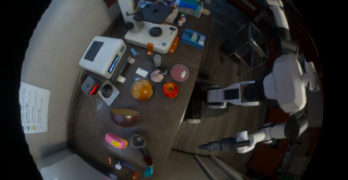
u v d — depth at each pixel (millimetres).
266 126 391
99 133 387
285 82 204
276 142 912
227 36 1662
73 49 246
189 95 462
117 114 301
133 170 382
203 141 1333
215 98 743
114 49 301
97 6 222
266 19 1499
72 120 345
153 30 414
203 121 1370
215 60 1522
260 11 1407
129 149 398
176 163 851
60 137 237
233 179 603
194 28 521
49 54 109
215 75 1483
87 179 164
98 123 393
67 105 307
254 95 468
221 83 1479
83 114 384
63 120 277
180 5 453
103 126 395
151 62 461
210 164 986
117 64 368
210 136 1354
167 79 459
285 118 900
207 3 586
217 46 1574
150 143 414
